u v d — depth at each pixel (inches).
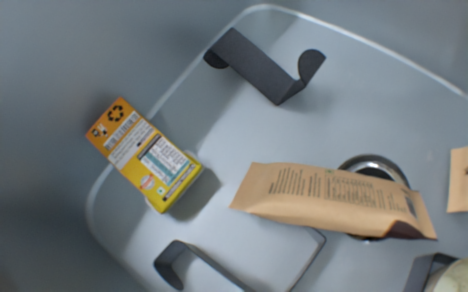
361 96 11.55
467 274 6.34
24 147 7.63
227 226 10.04
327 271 8.75
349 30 13.13
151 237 10.23
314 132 11.15
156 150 9.51
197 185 10.92
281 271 9.03
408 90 11.32
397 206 7.58
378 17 11.28
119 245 10.23
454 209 8.12
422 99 11.01
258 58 12.05
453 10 8.04
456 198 8.29
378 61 12.26
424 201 9.10
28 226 6.60
